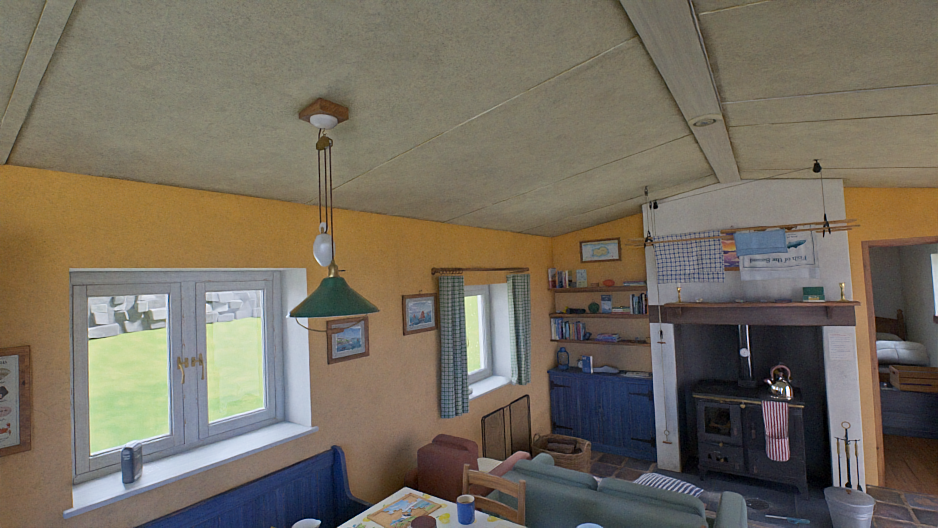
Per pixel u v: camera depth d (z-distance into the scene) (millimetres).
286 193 2162
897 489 3278
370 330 2698
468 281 3608
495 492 2448
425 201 2728
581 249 4838
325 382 2403
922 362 4658
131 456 1684
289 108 1410
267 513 2053
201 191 1929
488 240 3908
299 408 2372
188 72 1145
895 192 3326
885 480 3426
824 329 3237
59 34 928
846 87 1623
